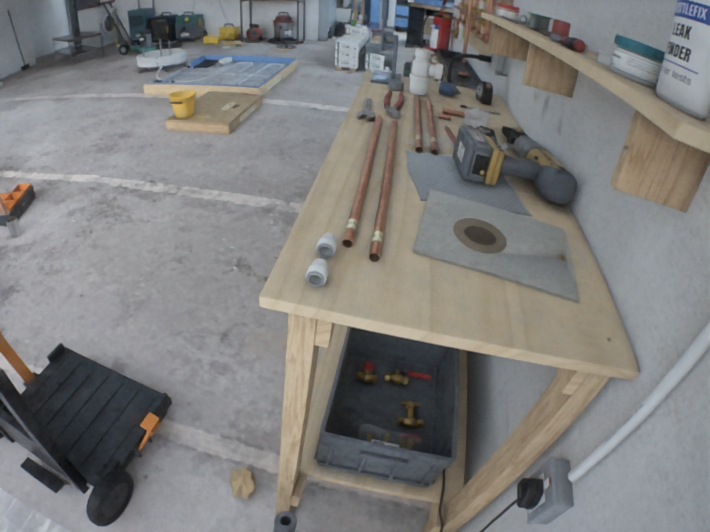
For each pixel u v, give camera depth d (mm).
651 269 396
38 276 1887
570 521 430
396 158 812
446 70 1715
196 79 4428
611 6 482
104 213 2308
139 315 1680
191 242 2061
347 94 4034
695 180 303
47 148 3185
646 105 269
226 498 1097
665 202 336
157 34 7134
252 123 3342
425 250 564
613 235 510
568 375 455
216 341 1568
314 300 501
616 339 417
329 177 744
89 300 1753
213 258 1958
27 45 6583
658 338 358
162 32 7081
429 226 610
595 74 373
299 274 538
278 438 1249
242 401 1361
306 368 596
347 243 587
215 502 1087
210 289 1793
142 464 1179
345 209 658
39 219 2297
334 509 1057
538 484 496
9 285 1840
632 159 331
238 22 7024
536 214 651
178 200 2385
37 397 1244
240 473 1113
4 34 5985
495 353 438
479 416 1010
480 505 707
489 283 514
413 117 1022
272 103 3770
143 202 2384
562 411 481
